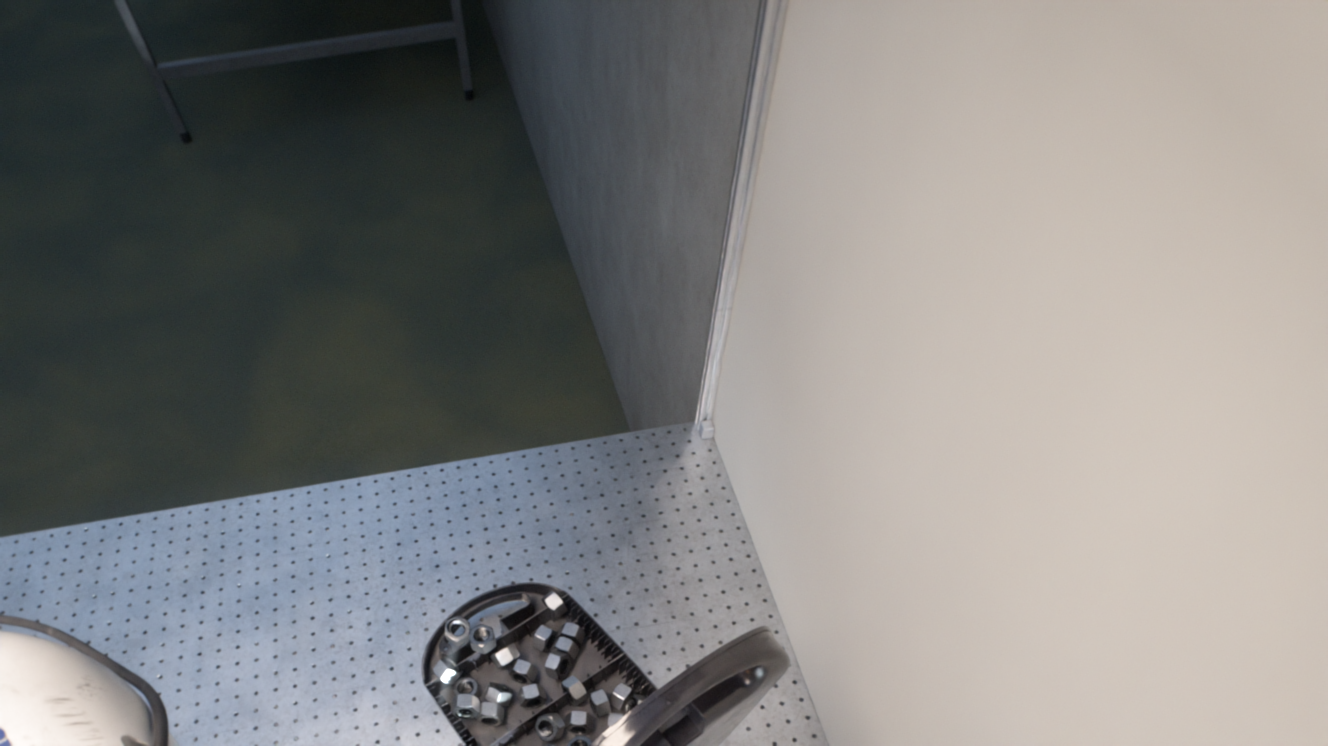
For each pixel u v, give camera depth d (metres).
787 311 0.670
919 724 0.572
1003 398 0.412
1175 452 0.313
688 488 0.930
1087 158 0.329
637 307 1.621
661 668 0.816
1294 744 0.286
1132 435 0.333
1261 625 0.291
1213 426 0.295
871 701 0.648
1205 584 0.311
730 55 0.909
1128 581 0.350
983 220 0.401
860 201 0.517
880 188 0.491
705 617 0.843
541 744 0.777
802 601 0.765
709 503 0.919
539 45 2.081
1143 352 0.320
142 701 0.283
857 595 0.637
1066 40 0.329
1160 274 0.305
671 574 0.872
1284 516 0.274
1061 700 0.411
